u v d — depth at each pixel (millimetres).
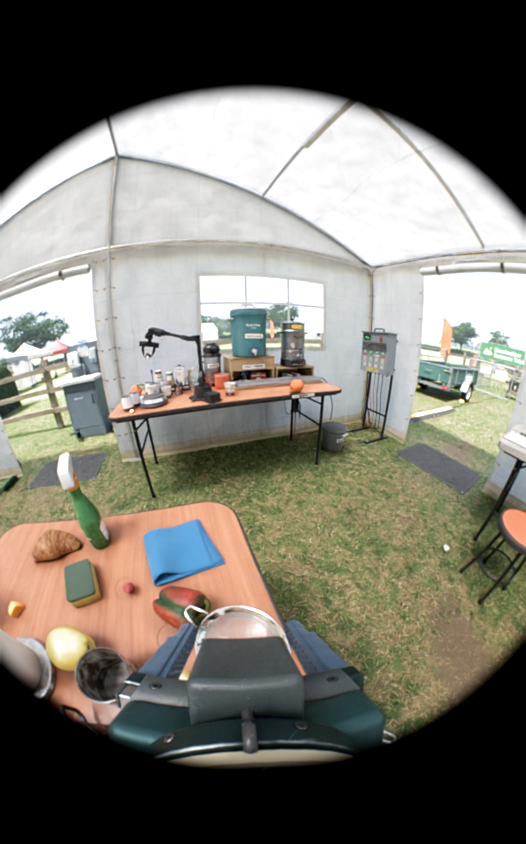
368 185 1016
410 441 2415
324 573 1048
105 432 2850
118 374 1878
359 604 836
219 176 1382
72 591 276
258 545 1265
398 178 805
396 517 1341
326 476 1899
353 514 1448
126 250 1461
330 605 867
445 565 911
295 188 1370
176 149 990
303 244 1943
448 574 850
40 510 1370
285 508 1563
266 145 896
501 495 835
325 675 54
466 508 1278
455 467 1800
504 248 741
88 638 196
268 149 938
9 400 2552
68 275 1305
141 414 1322
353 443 2446
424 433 2604
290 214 1759
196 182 1366
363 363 2398
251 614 142
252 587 361
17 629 176
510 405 3994
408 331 2032
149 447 2252
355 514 1445
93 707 115
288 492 1729
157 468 2077
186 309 1868
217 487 1812
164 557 391
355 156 776
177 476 1957
